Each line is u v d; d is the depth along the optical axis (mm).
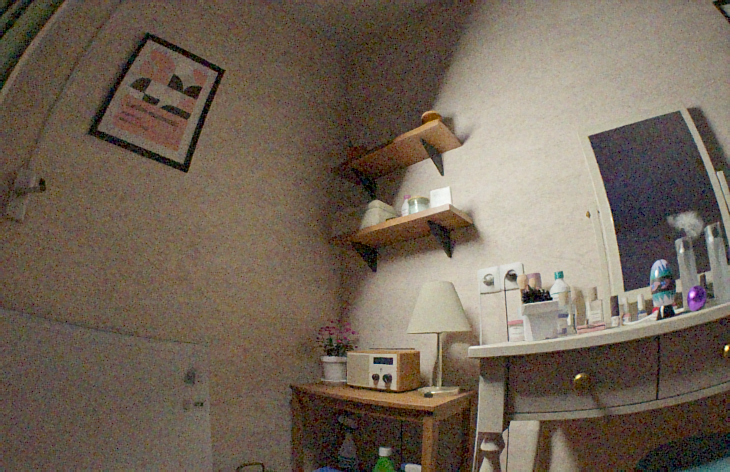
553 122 935
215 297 1042
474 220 1098
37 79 605
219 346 1010
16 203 545
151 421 698
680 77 562
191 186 1047
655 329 325
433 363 1080
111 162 833
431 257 1191
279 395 1129
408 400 822
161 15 992
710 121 487
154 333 856
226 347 1028
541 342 464
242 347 1072
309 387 1070
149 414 701
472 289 1048
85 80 756
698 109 521
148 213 915
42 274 617
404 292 1240
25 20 370
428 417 739
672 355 306
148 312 858
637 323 457
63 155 702
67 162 713
